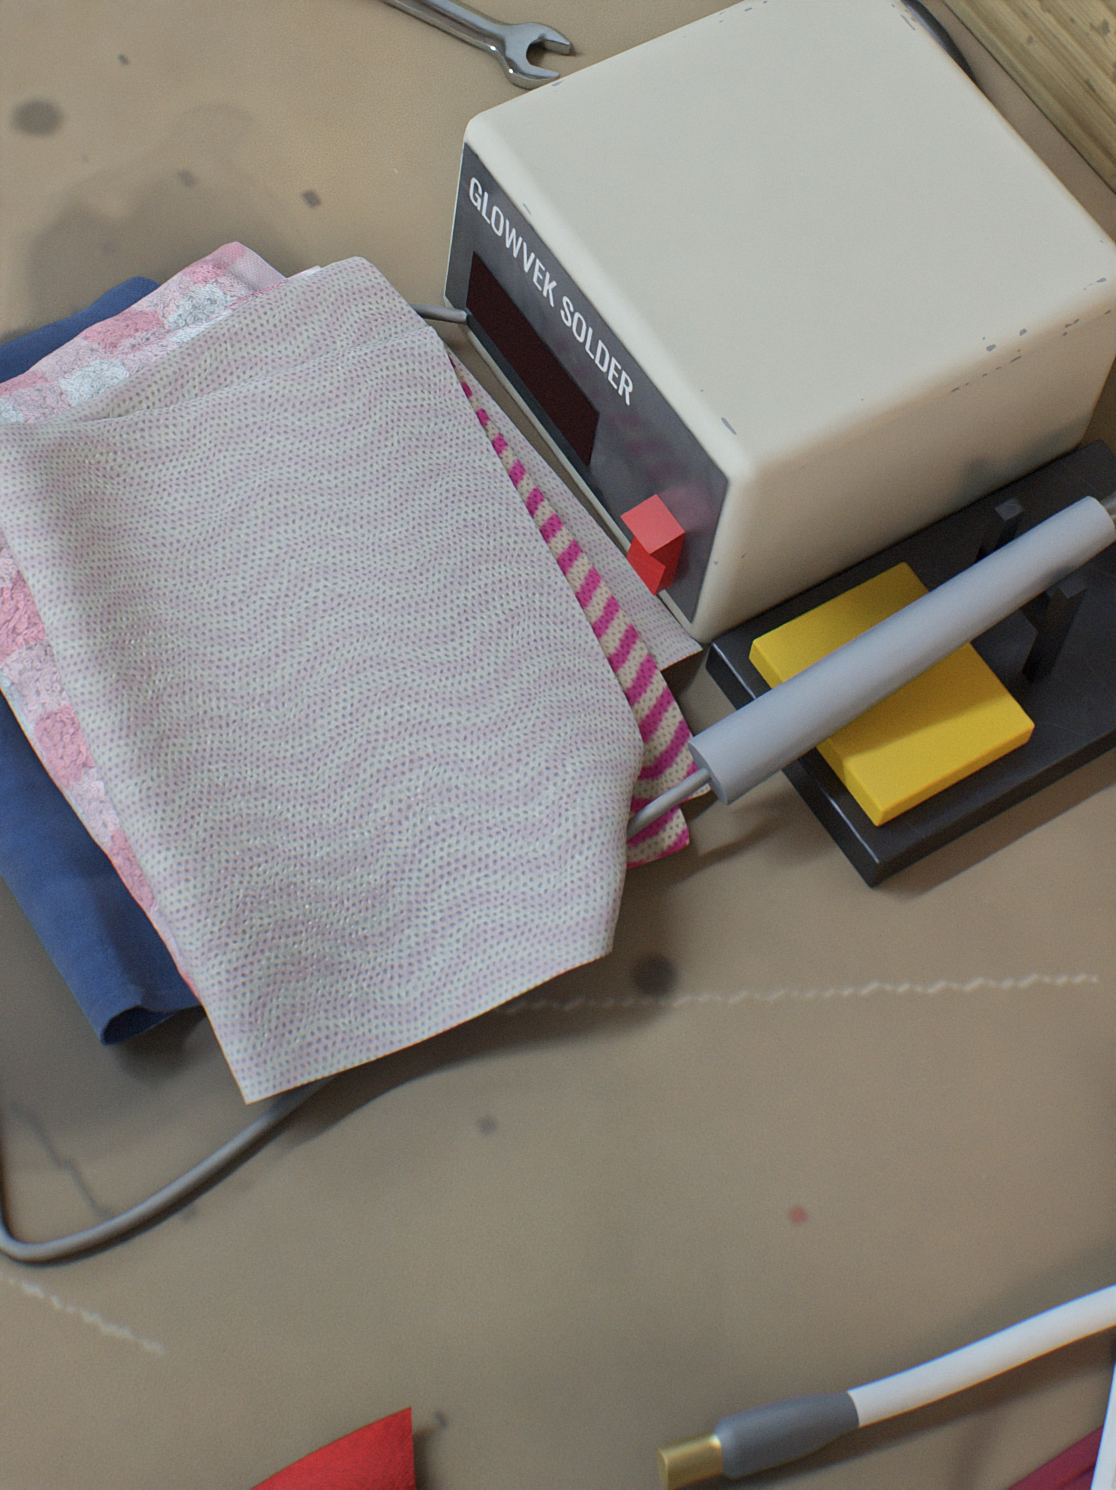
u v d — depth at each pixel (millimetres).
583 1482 662
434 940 720
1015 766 765
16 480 743
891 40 815
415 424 793
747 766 740
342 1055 704
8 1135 694
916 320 762
